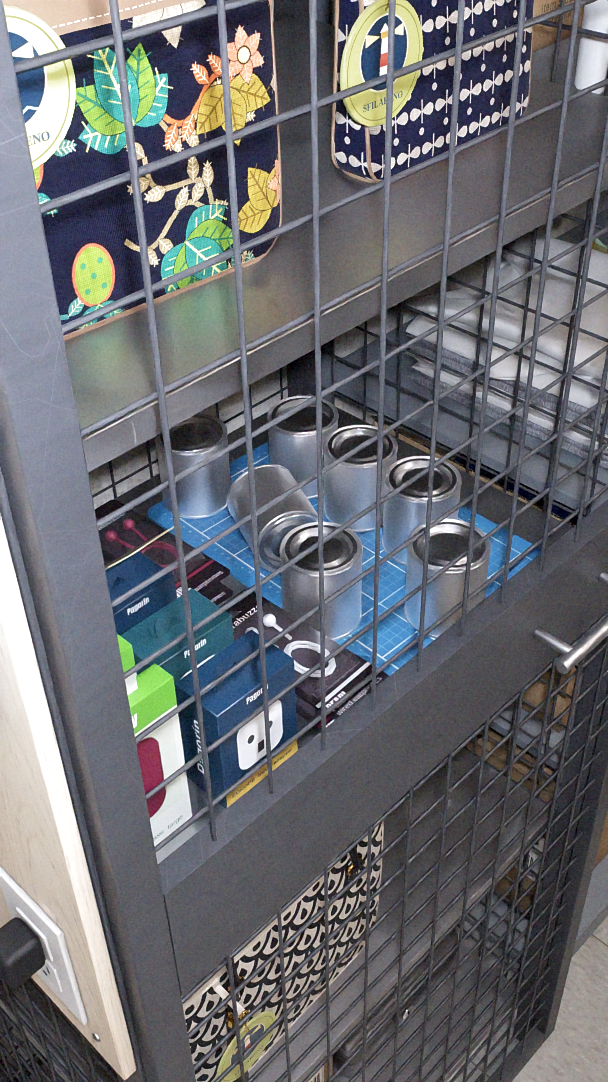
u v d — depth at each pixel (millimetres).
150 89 587
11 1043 1258
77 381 588
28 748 570
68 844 615
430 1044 1618
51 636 522
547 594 915
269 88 641
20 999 1228
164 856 858
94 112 571
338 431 1144
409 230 717
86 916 660
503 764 1617
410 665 826
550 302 1327
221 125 626
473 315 1264
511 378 1231
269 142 656
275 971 1104
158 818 848
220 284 667
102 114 574
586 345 1200
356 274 673
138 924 677
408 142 769
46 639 529
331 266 682
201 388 591
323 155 816
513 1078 1642
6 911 799
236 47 615
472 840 1072
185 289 660
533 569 904
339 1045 1068
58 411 453
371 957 1027
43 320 427
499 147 820
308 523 1027
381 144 752
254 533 598
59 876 648
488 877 1331
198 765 886
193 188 630
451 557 990
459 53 545
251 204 664
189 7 586
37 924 727
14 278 410
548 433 1249
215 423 1154
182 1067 811
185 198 629
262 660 660
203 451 1122
